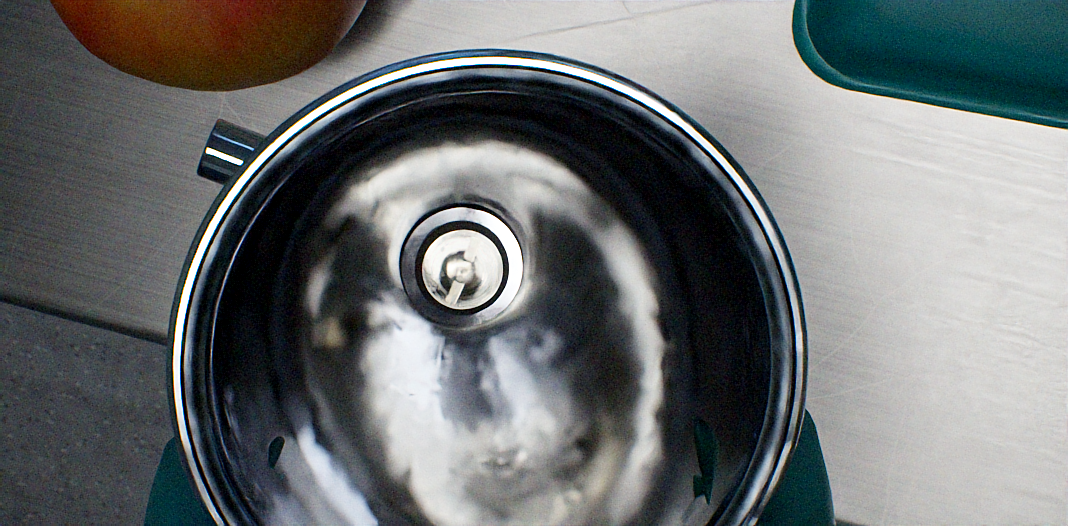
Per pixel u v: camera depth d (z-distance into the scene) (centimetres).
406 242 20.4
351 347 19.7
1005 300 37.2
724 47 37.5
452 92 15.0
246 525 15.3
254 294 17.7
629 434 18.4
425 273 20.3
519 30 38.1
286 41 34.4
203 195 39.7
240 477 15.5
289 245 18.5
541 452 19.1
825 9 35.8
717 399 17.0
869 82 34.2
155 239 40.0
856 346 37.8
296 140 14.8
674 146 15.1
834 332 37.8
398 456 19.0
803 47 34.3
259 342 17.8
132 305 40.2
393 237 20.3
